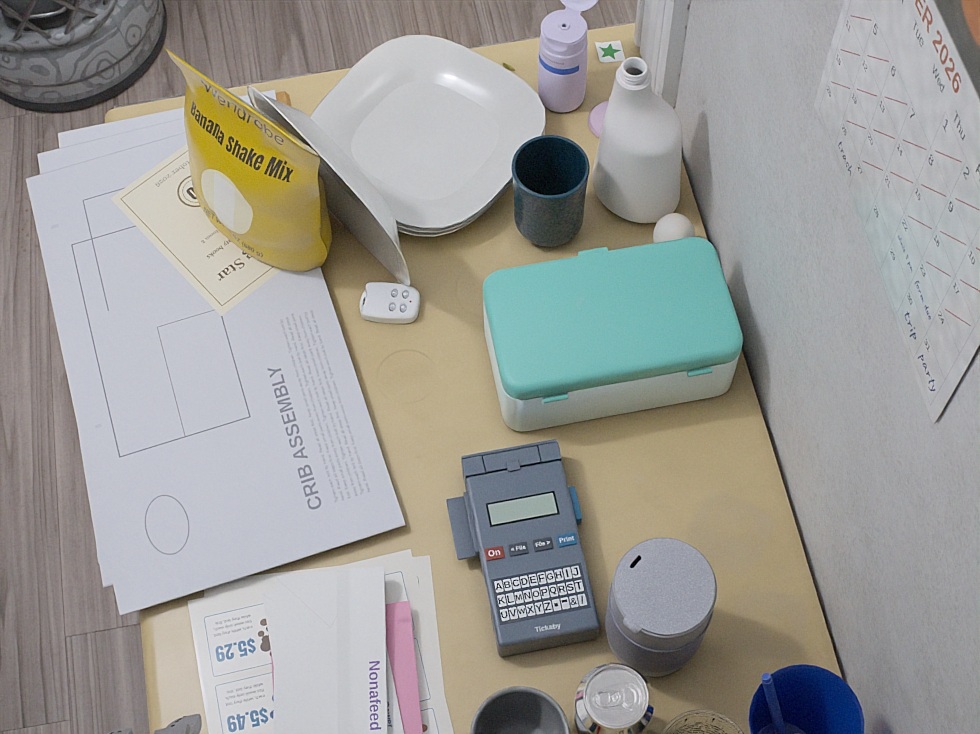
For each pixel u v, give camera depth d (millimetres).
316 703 1258
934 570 1021
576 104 1581
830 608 1304
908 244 956
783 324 1304
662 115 1408
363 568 1308
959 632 990
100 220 1508
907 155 931
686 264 1381
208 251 1487
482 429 1404
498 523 1315
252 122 1310
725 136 1390
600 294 1366
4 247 2612
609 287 1370
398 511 1348
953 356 912
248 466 1371
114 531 1340
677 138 1417
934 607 1033
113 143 1561
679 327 1348
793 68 1145
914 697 1108
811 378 1246
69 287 1469
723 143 1402
